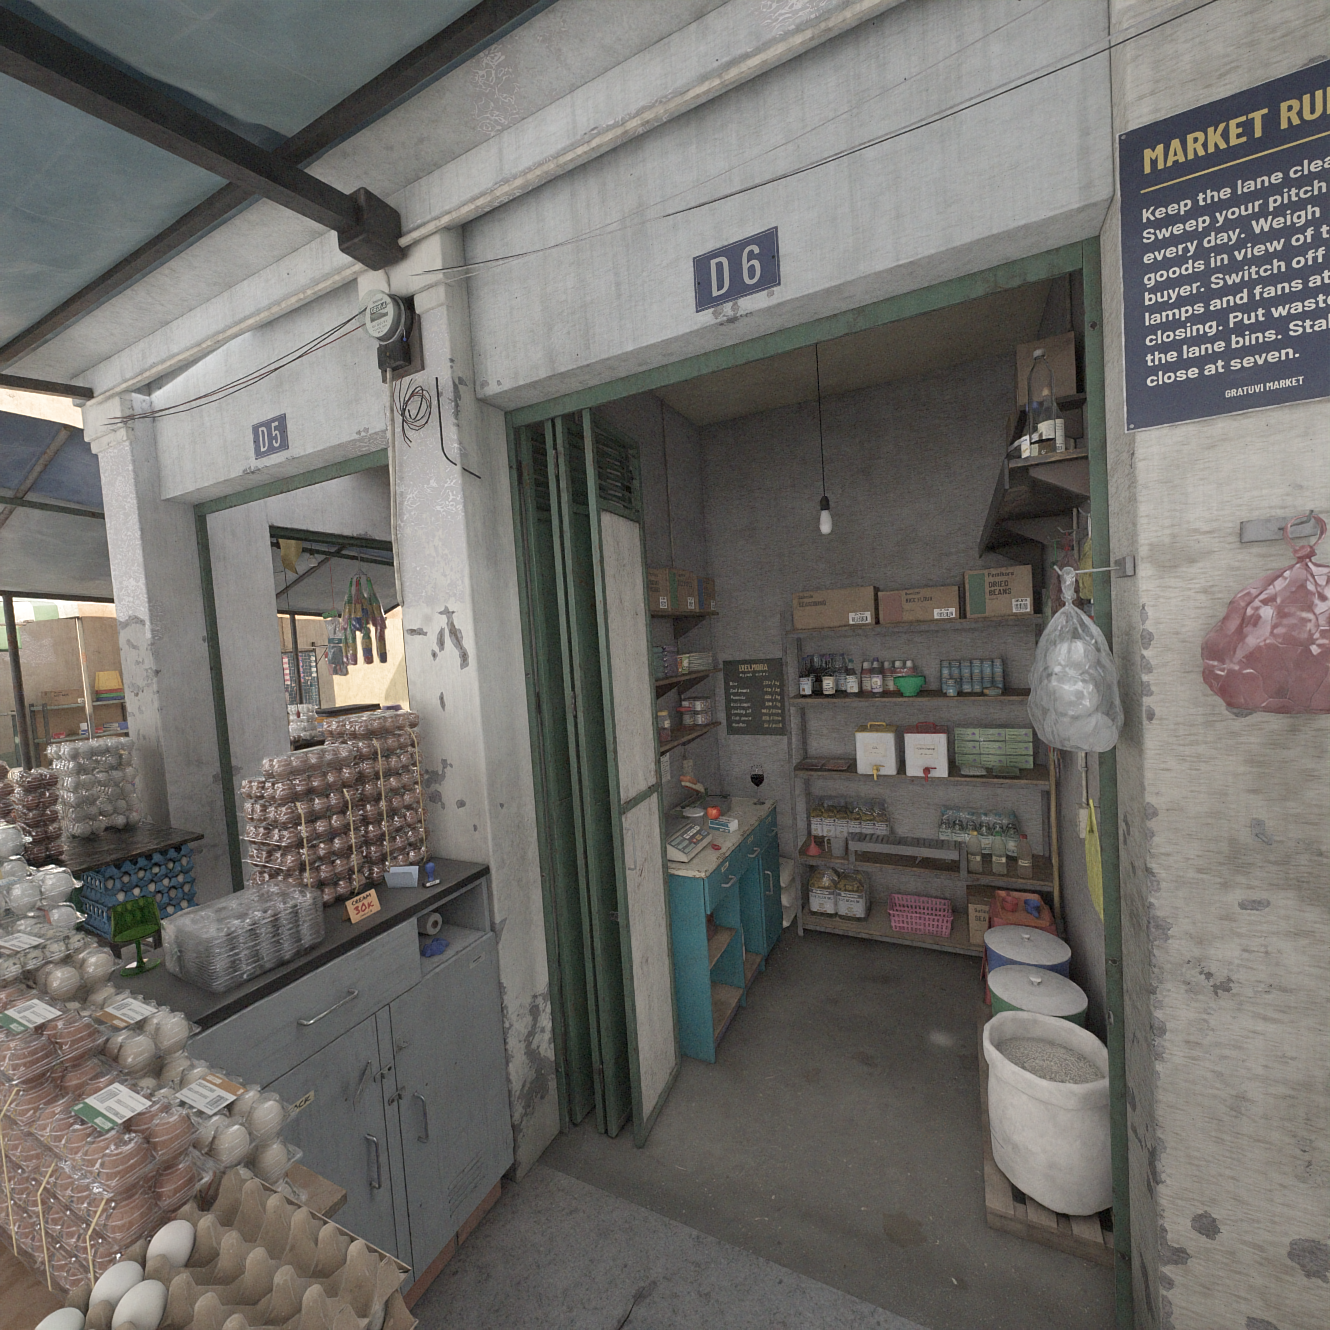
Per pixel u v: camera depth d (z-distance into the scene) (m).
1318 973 1.095
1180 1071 1.198
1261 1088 1.144
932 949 3.350
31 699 6.210
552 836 2.233
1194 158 1.086
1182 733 1.158
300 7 1.134
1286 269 1.043
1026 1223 1.760
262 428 2.538
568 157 1.578
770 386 3.475
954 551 3.425
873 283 1.484
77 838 2.737
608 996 2.204
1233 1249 1.181
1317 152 1.016
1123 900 1.397
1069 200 1.256
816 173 1.476
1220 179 1.072
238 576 3.260
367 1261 0.668
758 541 3.937
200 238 1.965
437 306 1.919
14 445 2.893
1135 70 1.118
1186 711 1.153
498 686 2.058
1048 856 3.297
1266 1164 1.149
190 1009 1.247
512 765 2.106
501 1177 2.089
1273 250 1.048
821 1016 2.837
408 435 2.026
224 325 2.349
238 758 3.224
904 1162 2.042
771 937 3.318
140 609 2.919
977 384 3.314
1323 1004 1.095
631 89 1.509
